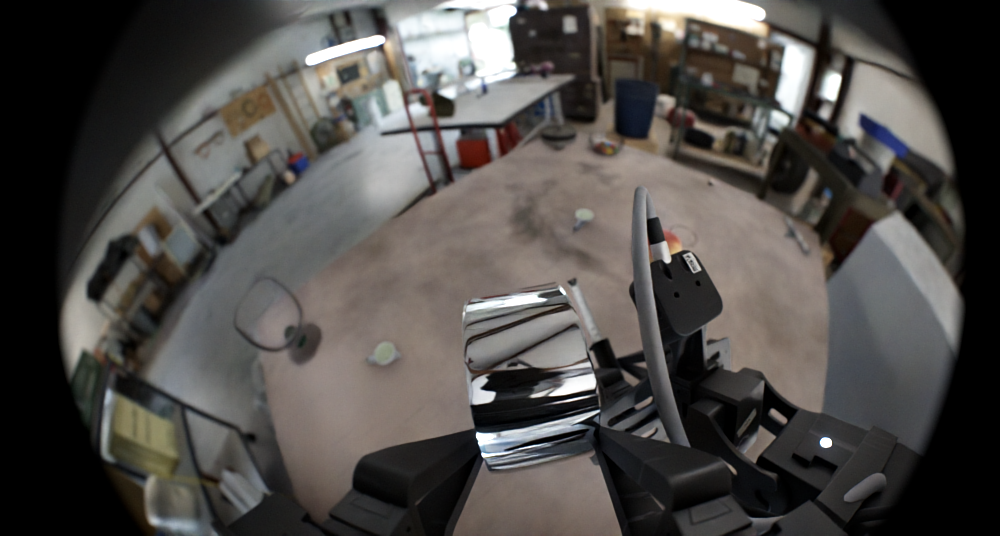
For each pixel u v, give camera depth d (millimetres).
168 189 1914
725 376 110
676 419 73
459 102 1777
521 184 679
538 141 885
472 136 1865
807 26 1278
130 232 1257
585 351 96
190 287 2124
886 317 188
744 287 366
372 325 426
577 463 248
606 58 3888
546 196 625
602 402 209
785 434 60
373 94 5350
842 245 906
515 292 130
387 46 5185
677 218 516
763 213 493
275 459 793
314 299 489
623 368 254
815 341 251
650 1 2655
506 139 2136
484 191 678
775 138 2927
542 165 744
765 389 93
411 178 2640
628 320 372
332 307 466
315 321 445
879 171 289
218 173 2878
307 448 268
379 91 5476
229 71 2237
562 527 195
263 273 1935
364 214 2279
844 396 292
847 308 333
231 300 1735
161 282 2007
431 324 415
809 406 190
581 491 223
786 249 401
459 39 7946
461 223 593
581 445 90
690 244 458
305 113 4299
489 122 1223
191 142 2116
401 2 3959
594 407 89
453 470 73
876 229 221
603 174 673
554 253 490
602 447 94
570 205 588
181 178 2042
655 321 82
